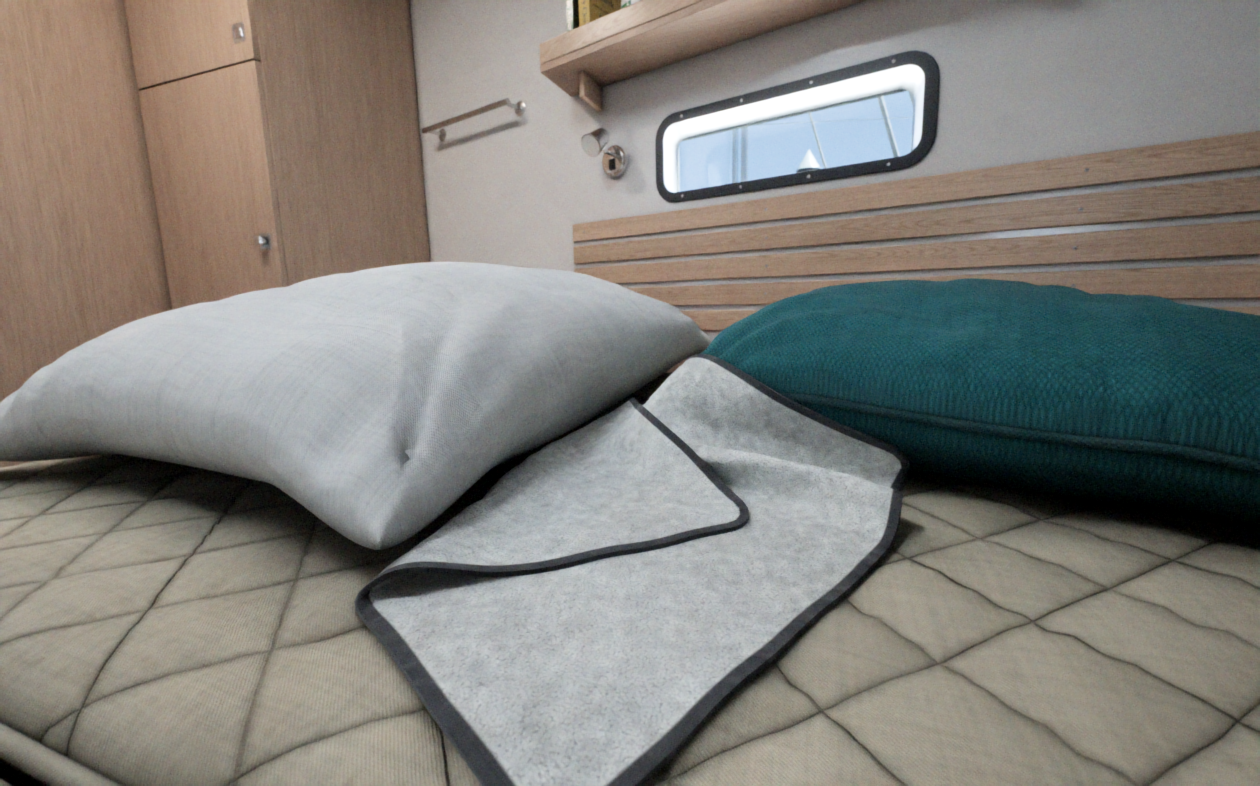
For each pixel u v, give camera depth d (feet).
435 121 5.171
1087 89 2.409
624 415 1.348
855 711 0.464
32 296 3.770
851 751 0.420
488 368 0.949
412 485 0.716
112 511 0.950
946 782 0.392
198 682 0.513
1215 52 2.169
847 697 0.480
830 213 3.115
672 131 3.779
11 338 3.679
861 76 2.929
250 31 3.749
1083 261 2.481
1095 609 0.602
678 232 3.755
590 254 4.224
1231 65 2.149
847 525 0.799
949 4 2.663
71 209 3.951
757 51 3.255
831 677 0.502
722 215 3.514
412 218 5.262
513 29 4.407
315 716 0.468
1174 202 2.280
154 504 0.982
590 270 4.247
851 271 3.089
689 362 1.198
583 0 3.457
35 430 1.057
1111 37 2.340
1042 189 2.532
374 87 4.773
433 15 4.973
